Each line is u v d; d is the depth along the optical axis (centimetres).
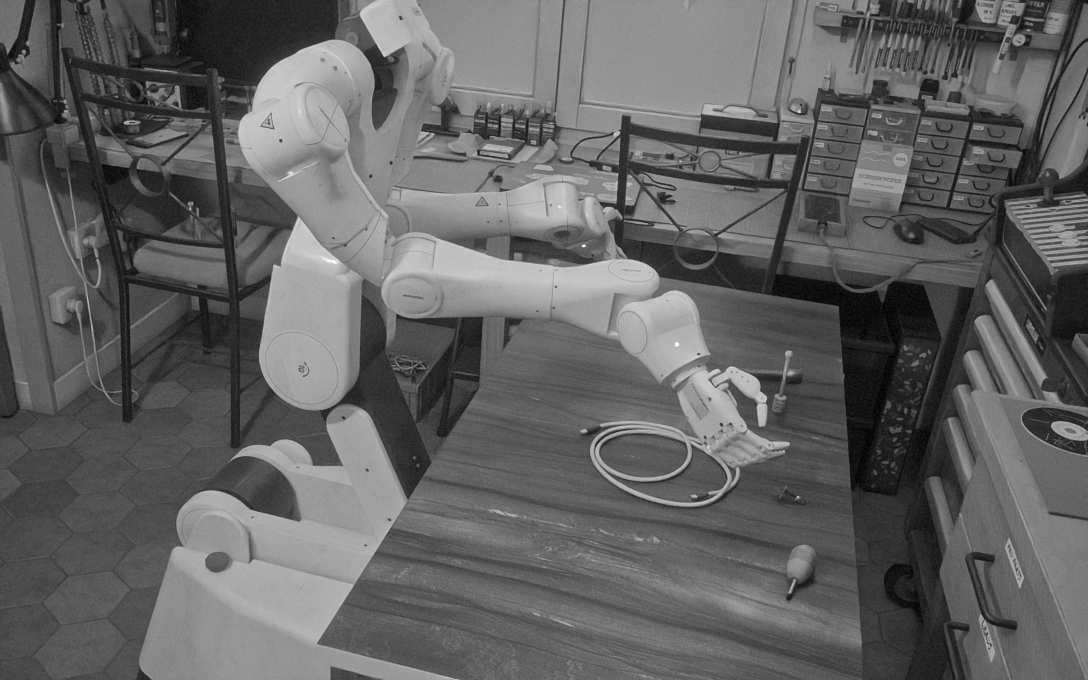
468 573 120.5
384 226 128.1
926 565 212.5
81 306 270.2
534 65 280.2
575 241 178.0
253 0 277.6
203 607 166.2
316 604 161.9
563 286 134.3
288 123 114.3
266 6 277.4
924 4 241.8
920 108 252.5
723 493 138.4
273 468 182.0
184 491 248.8
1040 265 163.2
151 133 261.8
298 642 156.7
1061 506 110.0
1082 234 164.1
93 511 238.6
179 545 229.9
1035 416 128.1
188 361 308.2
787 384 171.0
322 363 150.2
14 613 206.6
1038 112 256.7
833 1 257.3
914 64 248.3
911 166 256.7
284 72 117.8
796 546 130.2
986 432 125.7
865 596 231.6
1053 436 123.7
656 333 129.1
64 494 243.7
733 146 206.2
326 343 148.3
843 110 267.4
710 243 227.8
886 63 261.2
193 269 256.4
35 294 259.1
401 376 307.0
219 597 163.3
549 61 277.0
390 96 141.7
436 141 280.7
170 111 226.0
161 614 174.1
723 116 259.4
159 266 258.2
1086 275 147.7
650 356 130.2
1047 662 98.7
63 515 236.4
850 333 288.9
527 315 135.6
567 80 278.3
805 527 134.1
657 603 118.2
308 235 144.5
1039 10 239.1
